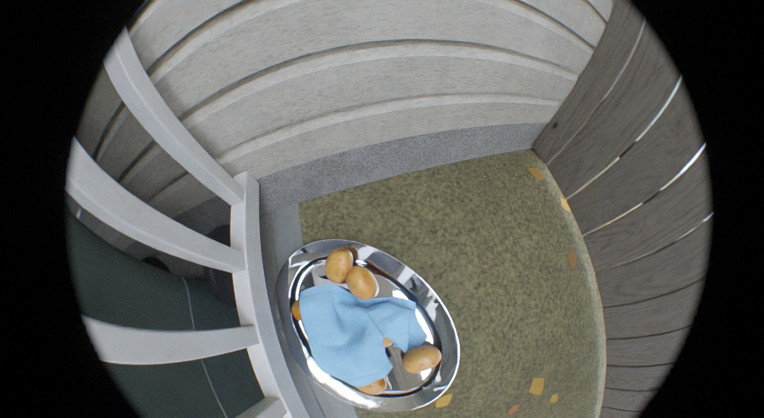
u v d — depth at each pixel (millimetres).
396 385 354
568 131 427
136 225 77
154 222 104
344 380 324
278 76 213
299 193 500
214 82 163
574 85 328
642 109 133
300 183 464
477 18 184
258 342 219
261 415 125
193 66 121
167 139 132
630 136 208
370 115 342
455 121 416
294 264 447
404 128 399
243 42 138
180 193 296
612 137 272
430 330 411
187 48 94
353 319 383
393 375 366
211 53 124
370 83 277
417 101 345
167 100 130
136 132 117
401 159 508
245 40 137
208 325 237
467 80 309
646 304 165
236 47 139
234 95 204
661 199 142
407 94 317
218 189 258
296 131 320
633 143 211
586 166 400
